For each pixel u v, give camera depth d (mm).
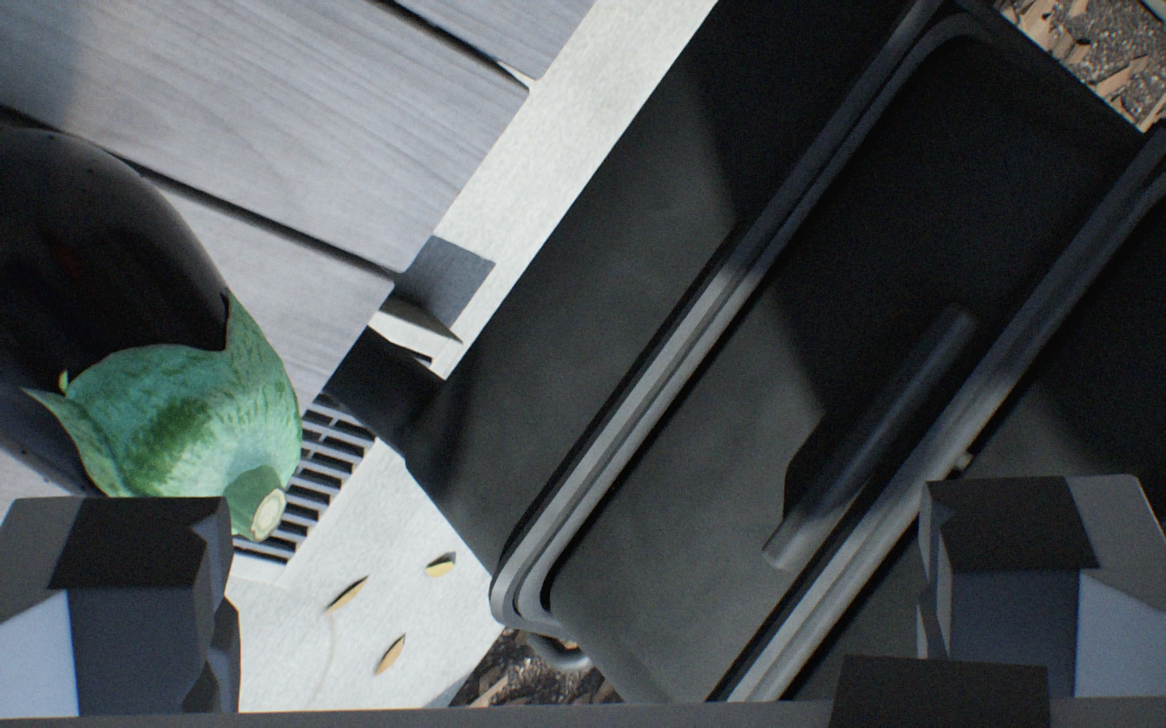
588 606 1416
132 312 735
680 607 1384
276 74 879
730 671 1358
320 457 2000
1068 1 2394
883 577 1339
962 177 1358
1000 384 1317
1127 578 172
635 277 1442
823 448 1361
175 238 761
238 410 728
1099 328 1308
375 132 930
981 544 178
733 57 1445
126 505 186
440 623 2278
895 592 1332
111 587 175
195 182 883
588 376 1442
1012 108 1354
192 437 722
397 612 2222
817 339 1380
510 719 140
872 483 1341
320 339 978
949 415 1318
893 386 1320
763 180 1412
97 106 833
